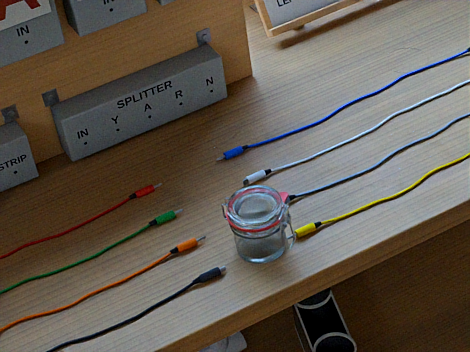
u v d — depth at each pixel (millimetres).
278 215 1400
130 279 1450
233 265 1446
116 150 1656
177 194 1564
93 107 1594
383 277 2187
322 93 1698
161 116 1657
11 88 1567
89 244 1510
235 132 1653
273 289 1406
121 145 1663
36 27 1482
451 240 2239
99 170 1625
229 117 1682
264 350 2086
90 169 1630
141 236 1509
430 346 2044
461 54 1722
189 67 1639
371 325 2099
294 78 1735
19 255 1511
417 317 2100
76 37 1572
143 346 1361
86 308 1421
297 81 1729
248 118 1674
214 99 1687
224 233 1493
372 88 1692
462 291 2134
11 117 1586
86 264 1482
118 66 1631
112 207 1554
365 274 2199
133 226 1526
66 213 1563
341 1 1822
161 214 1537
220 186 1566
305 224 1487
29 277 1476
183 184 1579
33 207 1582
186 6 1631
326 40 1802
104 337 1380
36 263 1495
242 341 2062
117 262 1477
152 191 1570
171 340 1363
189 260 1463
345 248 1444
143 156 1637
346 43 1789
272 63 1773
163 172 1604
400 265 2205
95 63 1610
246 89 1729
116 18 1532
